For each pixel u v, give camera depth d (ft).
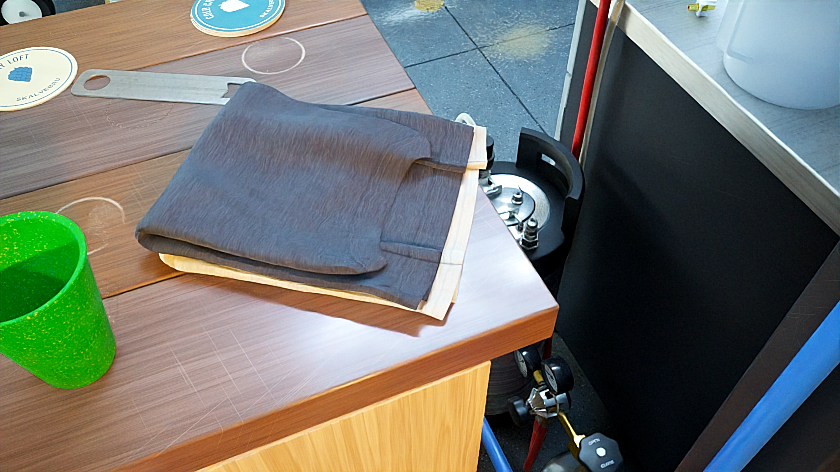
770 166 2.377
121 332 1.590
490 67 7.216
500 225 1.783
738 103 2.437
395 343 1.560
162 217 1.665
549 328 1.679
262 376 1.511
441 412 1.792
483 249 1.732
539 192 3.496
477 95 6.922
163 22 2.410
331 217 1.743
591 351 4.315
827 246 2.300
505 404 4.375
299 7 2.458
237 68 2.232
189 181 1.743
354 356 1.540
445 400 1.748
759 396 1.289
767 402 1.149
